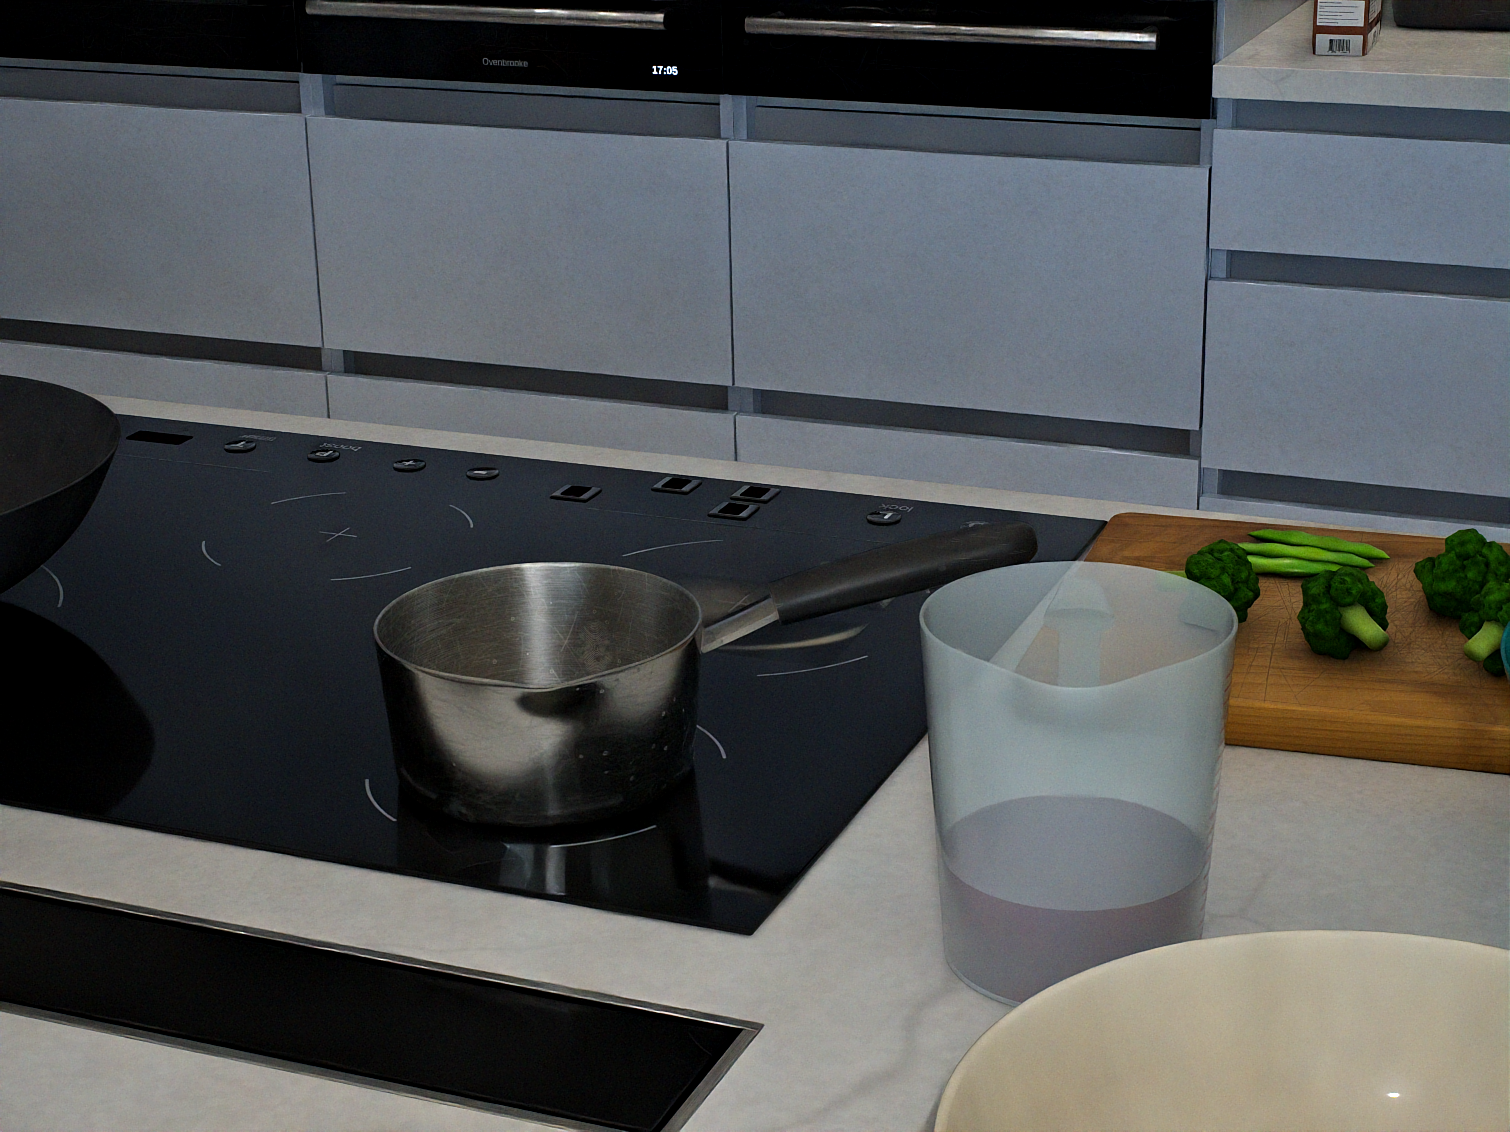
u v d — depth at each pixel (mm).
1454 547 1272
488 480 1582
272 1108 932
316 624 1364
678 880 1082
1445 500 3113
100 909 1079
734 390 3394
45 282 3730
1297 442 3110
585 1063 955
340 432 1695
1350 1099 835
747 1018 984
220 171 3559
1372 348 3039
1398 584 1334
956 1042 964
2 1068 961
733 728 1227
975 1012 984
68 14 3570
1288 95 2971
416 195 3455
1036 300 3176
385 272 3511
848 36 3099
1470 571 1266
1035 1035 798
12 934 1058
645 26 3191
